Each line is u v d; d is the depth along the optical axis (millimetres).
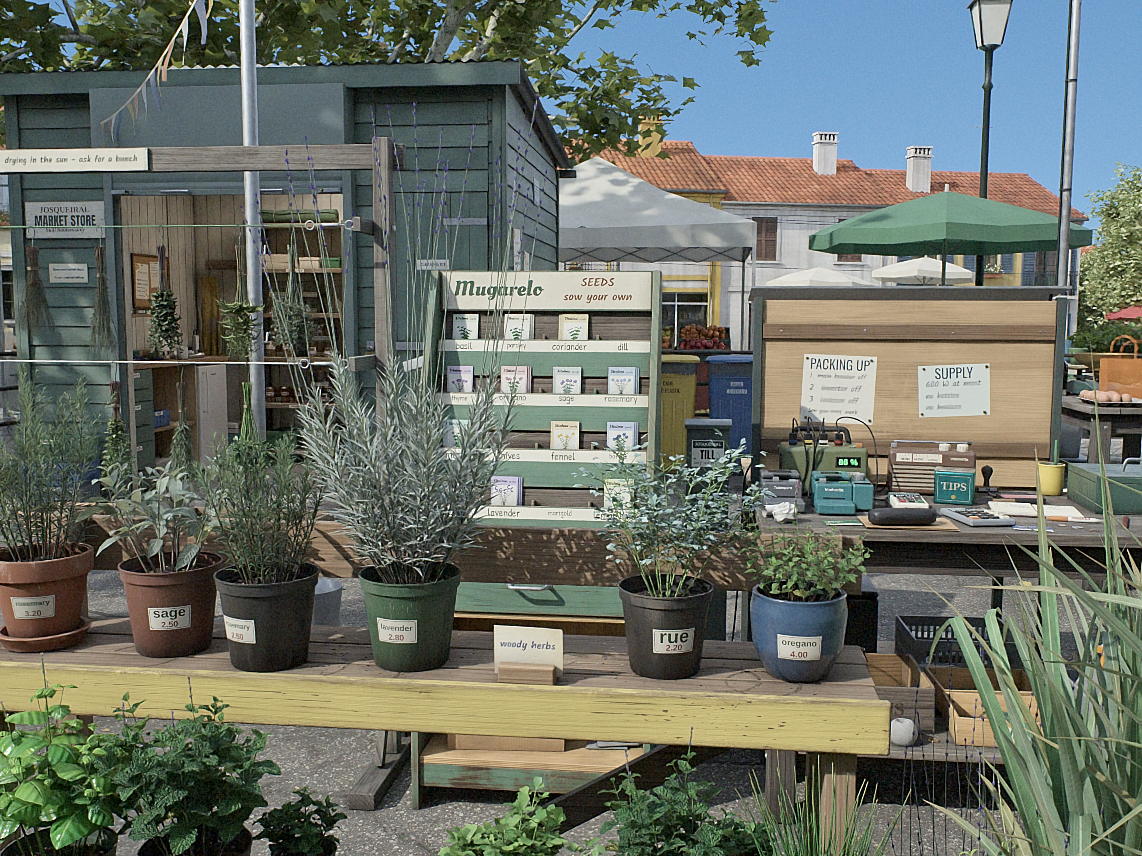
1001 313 3106
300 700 1296
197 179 6686
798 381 3194
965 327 3112
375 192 2803
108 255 6792
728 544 1349
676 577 1410
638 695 1246
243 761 1158
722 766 2996
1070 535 2467
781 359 3193
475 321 2859
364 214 6666
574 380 2775
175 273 8880
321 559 1542
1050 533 2480
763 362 3200
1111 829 827
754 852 1190
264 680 1298
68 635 1432
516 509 2661
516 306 2838
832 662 1316
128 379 6978
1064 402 5064
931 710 2702
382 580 1423
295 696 1296
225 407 8711
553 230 8687
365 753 3076
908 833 2612
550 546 1500
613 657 1411
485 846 1073
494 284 2839
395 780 2898
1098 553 2521
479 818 2682
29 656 1407
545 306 2829
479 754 2731
